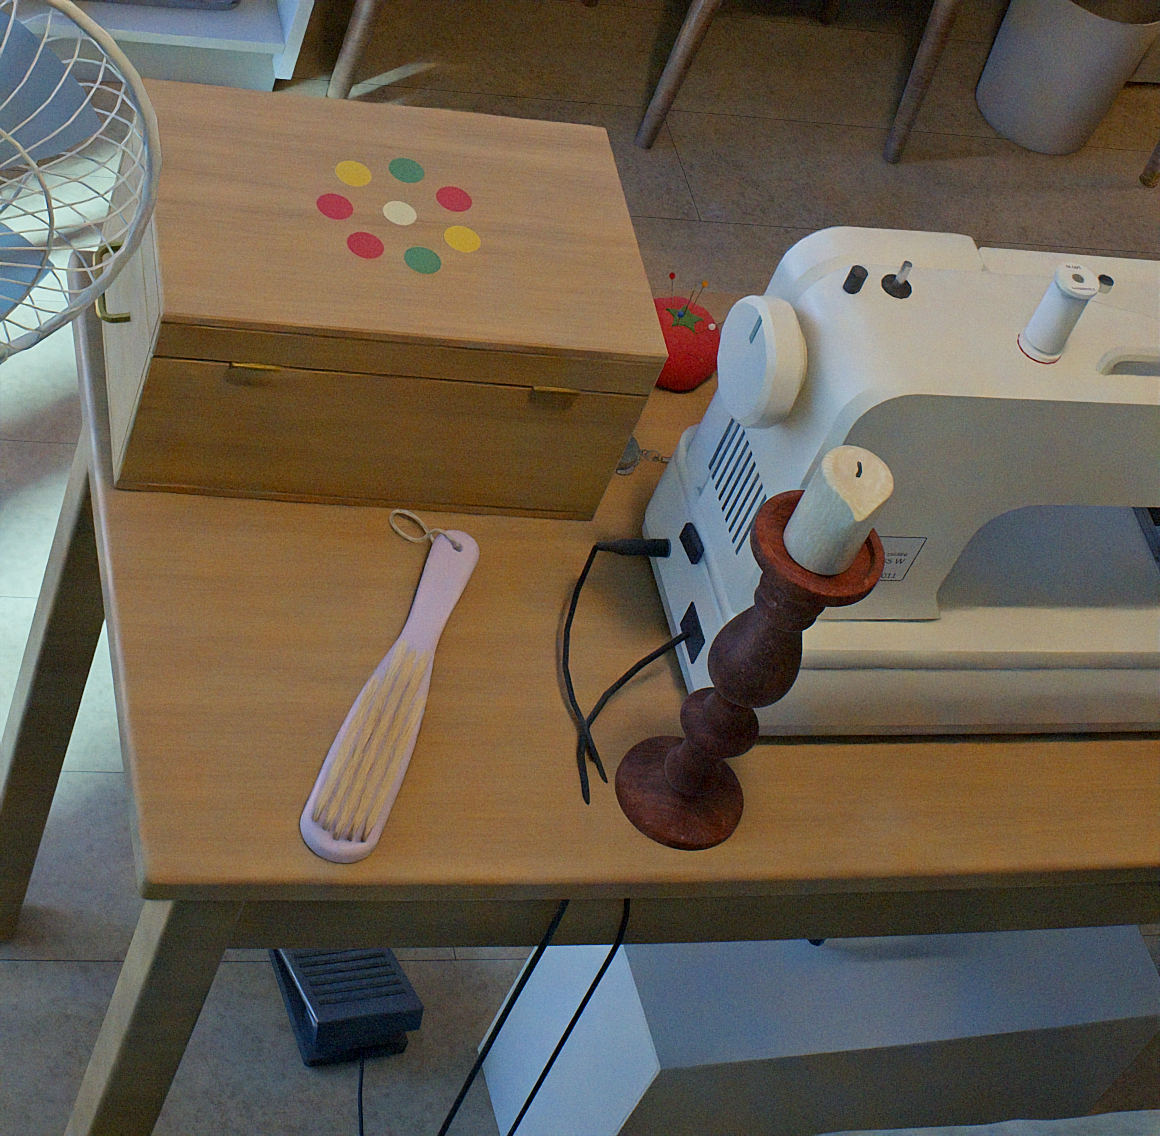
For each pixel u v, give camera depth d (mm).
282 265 1555
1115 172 3372
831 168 3233
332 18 3217
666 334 1760
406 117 1683
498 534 1645
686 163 3173
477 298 1574
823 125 3294
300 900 1436
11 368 2670
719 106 3272
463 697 1543
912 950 2000
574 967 2027
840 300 1447
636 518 1683
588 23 3334
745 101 3292
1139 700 1603
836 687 1536
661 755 1522
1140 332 1478
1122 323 1481
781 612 1391
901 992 1968
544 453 1622
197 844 1423
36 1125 2059
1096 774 1609
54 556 1885
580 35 3311
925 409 1410
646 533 1654
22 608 2449
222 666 1518
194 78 3049
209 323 1513
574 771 1521
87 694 2394
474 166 1663
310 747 1490
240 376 1545
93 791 2316
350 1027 2134
